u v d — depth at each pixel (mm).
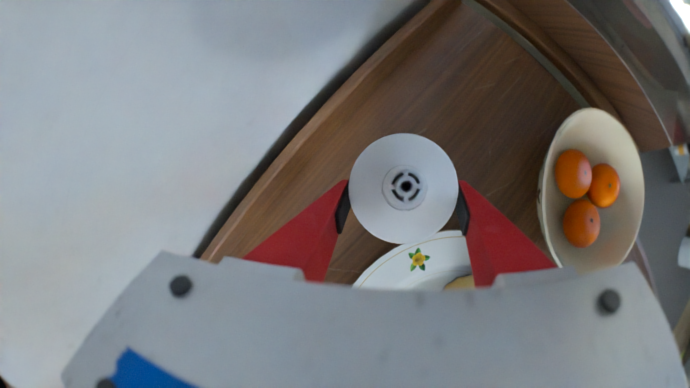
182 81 129
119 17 65
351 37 238
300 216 106
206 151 198
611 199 185
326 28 199
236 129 212
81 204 104
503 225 85
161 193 180
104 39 65
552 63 272
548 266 60
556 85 254
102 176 113
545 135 257
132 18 72
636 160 165
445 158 116
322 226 98
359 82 256
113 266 166
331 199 118
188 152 179
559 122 252
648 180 752
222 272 51
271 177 267
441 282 255
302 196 311
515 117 266
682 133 490
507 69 270
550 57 266
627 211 180
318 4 167
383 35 281
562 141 225
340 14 196
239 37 140
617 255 170
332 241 107
